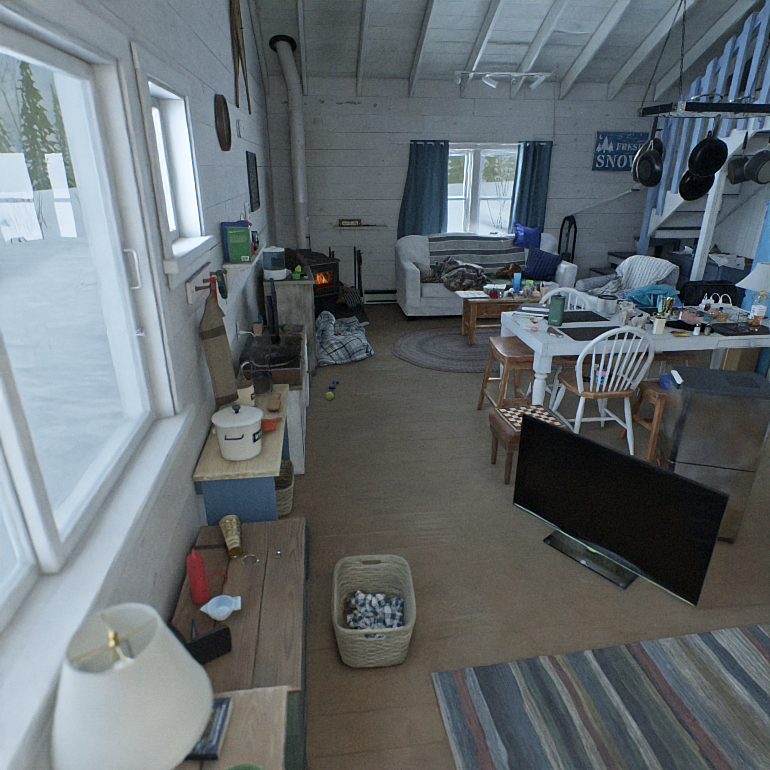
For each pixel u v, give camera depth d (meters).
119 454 1.564
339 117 6.517
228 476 2.133
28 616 1.065
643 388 3.485
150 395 1.839
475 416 4.084
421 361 5.212
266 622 1.653
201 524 2.244
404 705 1.890
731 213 6.353
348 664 2.031
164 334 1.810
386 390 4.555
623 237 7.547
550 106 6.770
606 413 4.140
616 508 2.439
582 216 7.361
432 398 4.400
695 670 2.018
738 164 3.552
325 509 2.971
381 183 6.869
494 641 2.146
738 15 5.477
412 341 5.812
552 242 7.032
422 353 5.439
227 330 3.084
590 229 7.444
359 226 6.934
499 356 3.793
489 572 2.512
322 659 2.066
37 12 1.048
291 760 1.567
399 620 2.164
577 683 1.966
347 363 5.179
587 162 7.092
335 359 5.256
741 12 5.438
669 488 2.221
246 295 3.941
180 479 1.963
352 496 3.089
